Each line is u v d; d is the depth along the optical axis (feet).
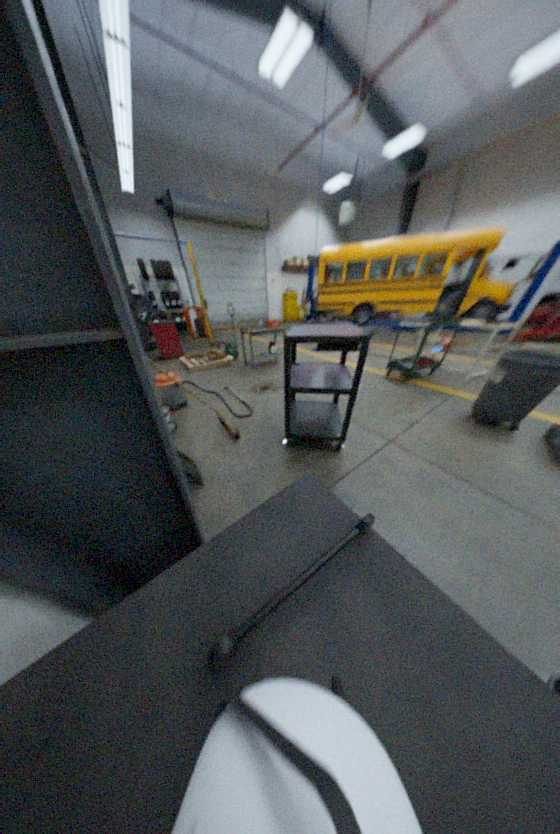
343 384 4.699
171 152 21.837
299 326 5.232
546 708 0.443
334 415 6.271
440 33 14.694
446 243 18.989
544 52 14.065
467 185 25.154
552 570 3.097
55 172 0.721
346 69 17.740
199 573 0.688
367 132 24.879
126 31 8.173
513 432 6.142
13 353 0.857
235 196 26.801
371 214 35.126
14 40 0.586
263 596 0.629
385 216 33.491
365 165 30.264
